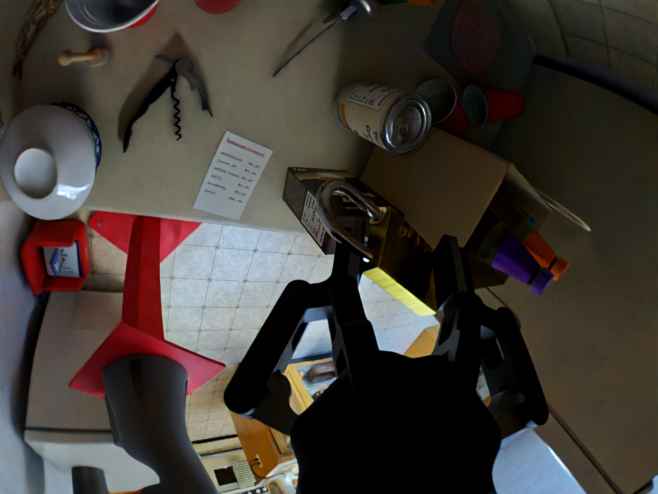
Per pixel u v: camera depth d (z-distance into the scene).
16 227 0.632
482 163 0.277
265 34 0.249
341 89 0.334
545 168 0.497
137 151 0.256
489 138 0.549
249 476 2.547
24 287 0.724
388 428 0.076
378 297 2.563
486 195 0.274
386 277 0.131
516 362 0.099
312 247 1.775
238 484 2.427
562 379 0.425
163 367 0.539
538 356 0.480
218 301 1.647
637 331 0.309
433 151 0.332
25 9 0.083
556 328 0.458
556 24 0.309
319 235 0.310
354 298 0.113
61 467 0.566
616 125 0.348
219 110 0.281
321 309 0.117
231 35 0.233
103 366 0.476
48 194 0.154
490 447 0.077
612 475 0.256
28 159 0.130
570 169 0.449
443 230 0.319
